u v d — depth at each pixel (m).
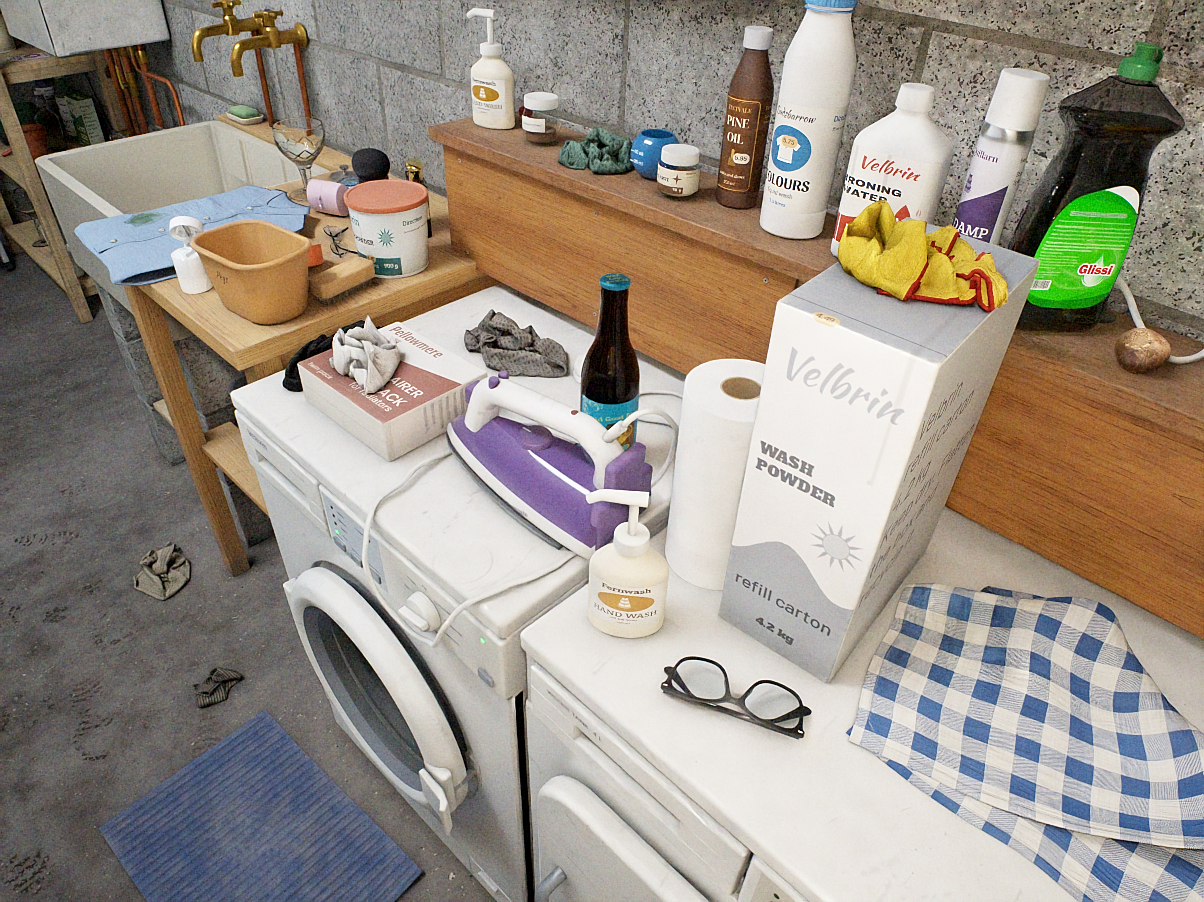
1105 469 0.776
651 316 1.129
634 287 1.127
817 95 0.847
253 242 1.223
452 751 1.036
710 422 0.722
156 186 1.973
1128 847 0.630
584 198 1.119
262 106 1.992
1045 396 0.787
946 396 0.597
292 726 1.627
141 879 1.359
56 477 2.210
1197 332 0.800
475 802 1.156
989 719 0.724
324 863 1.402
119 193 1.916
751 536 0.728
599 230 1.126
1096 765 0.688
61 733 1.581
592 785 0.837
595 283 1.181
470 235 1.345
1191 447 0.711
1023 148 0.768
